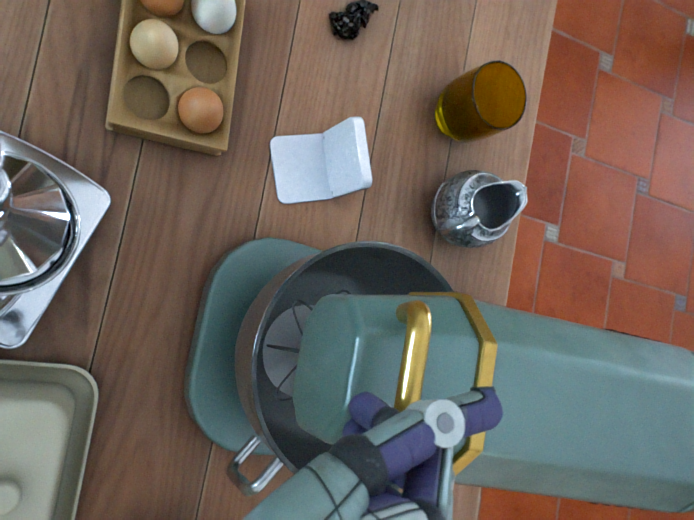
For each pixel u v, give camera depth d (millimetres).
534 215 2033
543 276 2042
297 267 498
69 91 588
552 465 365
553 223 2066
